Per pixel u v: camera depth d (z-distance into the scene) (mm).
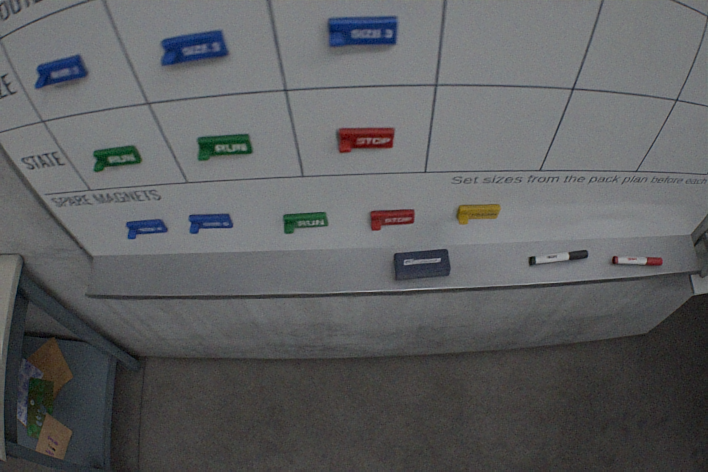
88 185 822
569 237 1040
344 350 1804
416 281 1015
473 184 861
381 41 571
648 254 1025
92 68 585
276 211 923
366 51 600
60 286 1285
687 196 894
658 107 669
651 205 927
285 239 1017
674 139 735
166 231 952
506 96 670
